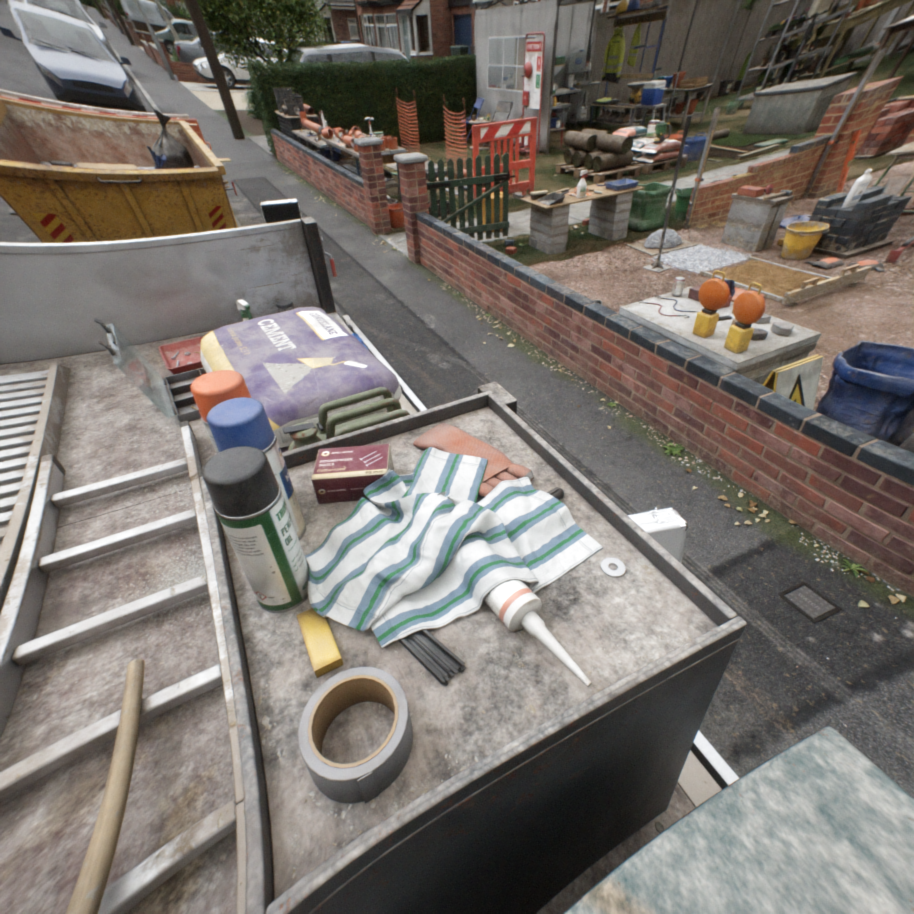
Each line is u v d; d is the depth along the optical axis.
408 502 0.743
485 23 11.272
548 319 3.938
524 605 0.583
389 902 0.511
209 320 2.414
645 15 11.416
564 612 0.625
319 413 1.179
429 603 0.639
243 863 0.806
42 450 1.639
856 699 1.960
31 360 2.230
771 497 2.667
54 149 7.087
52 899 0.885
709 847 0.475
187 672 1.105
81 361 2.234
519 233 6.651
